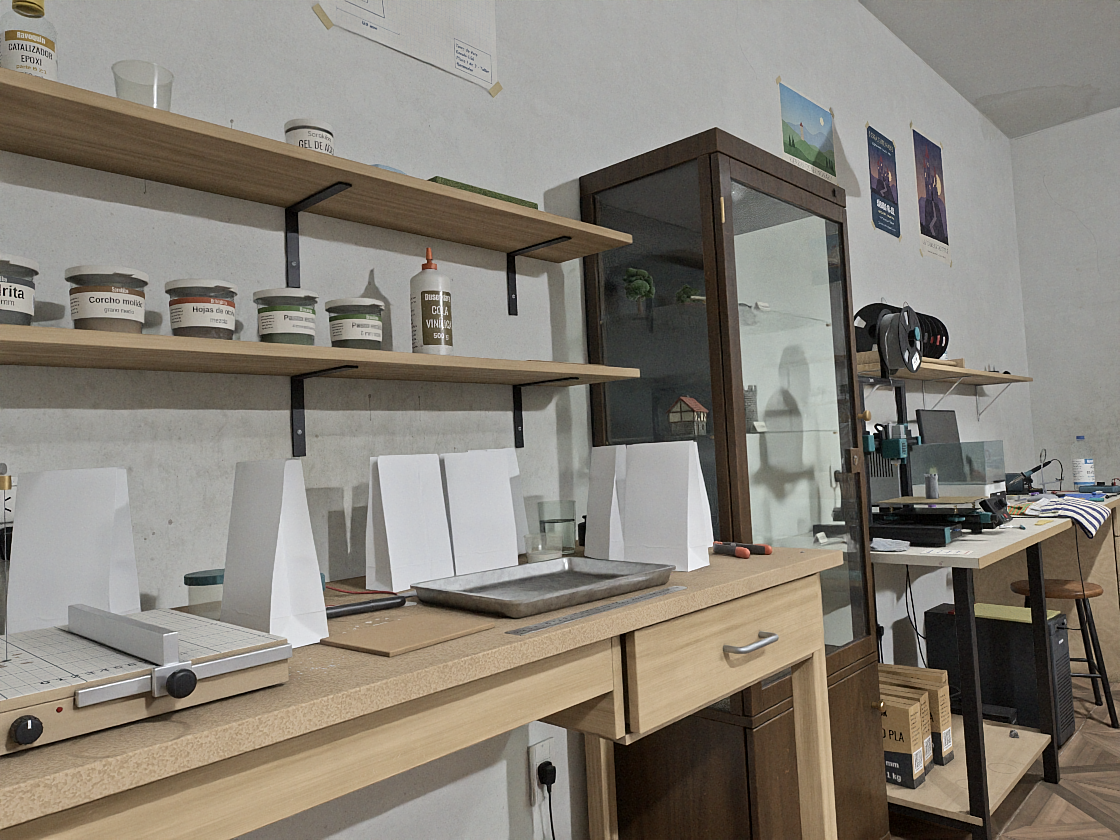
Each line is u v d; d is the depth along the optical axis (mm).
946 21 3439
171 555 1159
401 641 835
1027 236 4783
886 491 2506
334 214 1372
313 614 877
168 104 1202
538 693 890
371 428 1420
